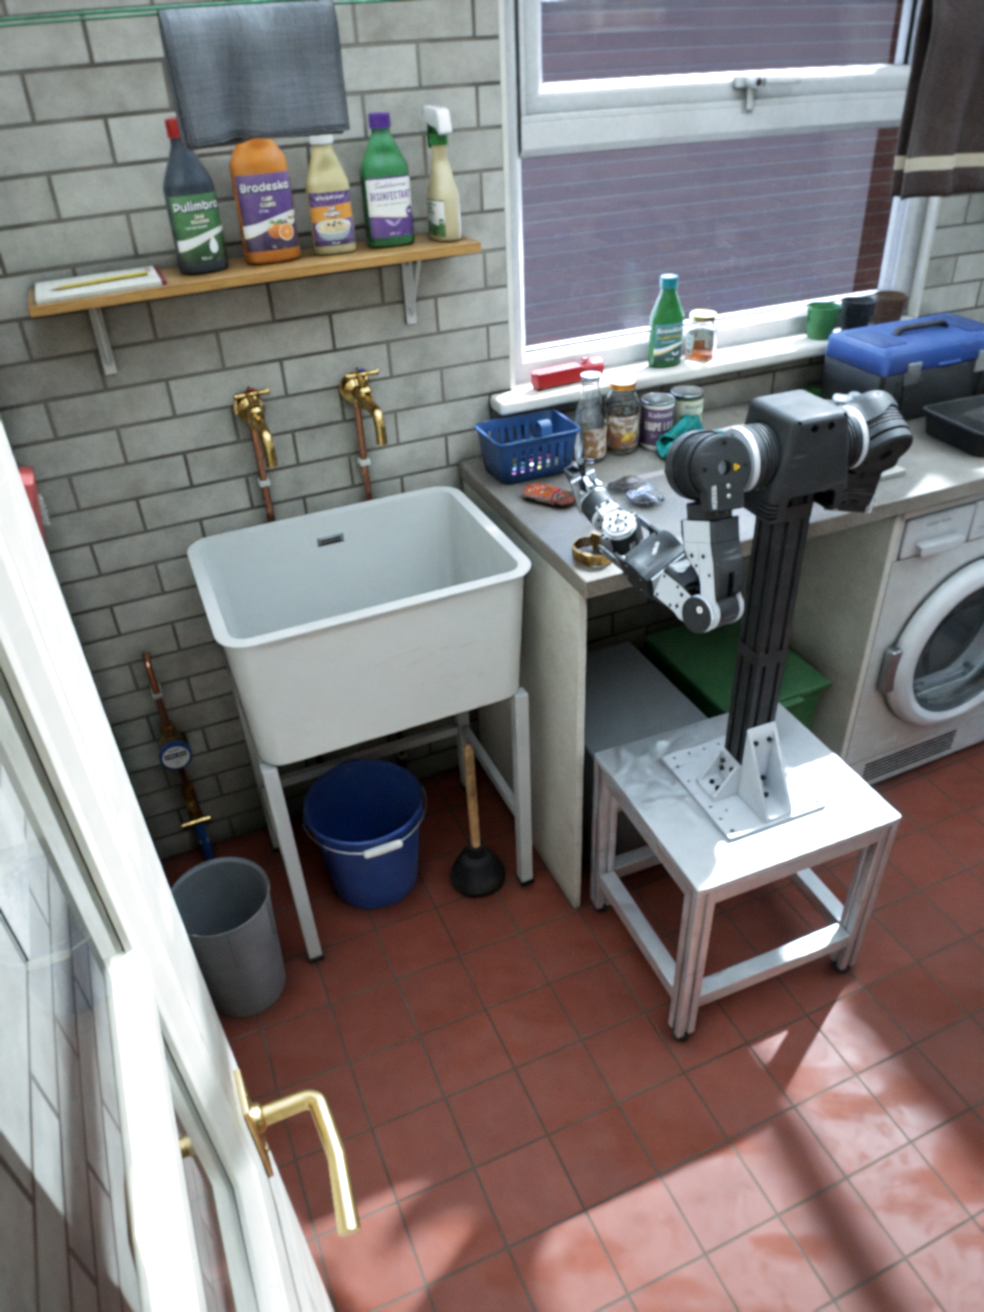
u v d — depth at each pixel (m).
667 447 2.013
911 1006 1.892
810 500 1.424
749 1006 1.915
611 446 2.052
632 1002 1.938
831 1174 1.621
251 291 1.716
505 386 2.029
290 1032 1.915
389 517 2.006
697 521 1.354
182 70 1.221
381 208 1.633
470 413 2.030
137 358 1.697
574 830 2.005
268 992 1.944
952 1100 1.720
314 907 2.191
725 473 1.321
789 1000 1.921
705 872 1.614
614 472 1.984
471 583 1.678
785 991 1.940
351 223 1.630
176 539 1.912
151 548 1.901
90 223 1.552
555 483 1.950
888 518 1.908
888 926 2.063
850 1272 1.486
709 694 2.131
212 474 1.871
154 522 1.874
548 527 1.783
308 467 1.946
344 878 2.113
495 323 1.943
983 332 2.133
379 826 2.315
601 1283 1.496
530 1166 1.664
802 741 1.889
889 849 1.749
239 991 1.890
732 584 1.380
